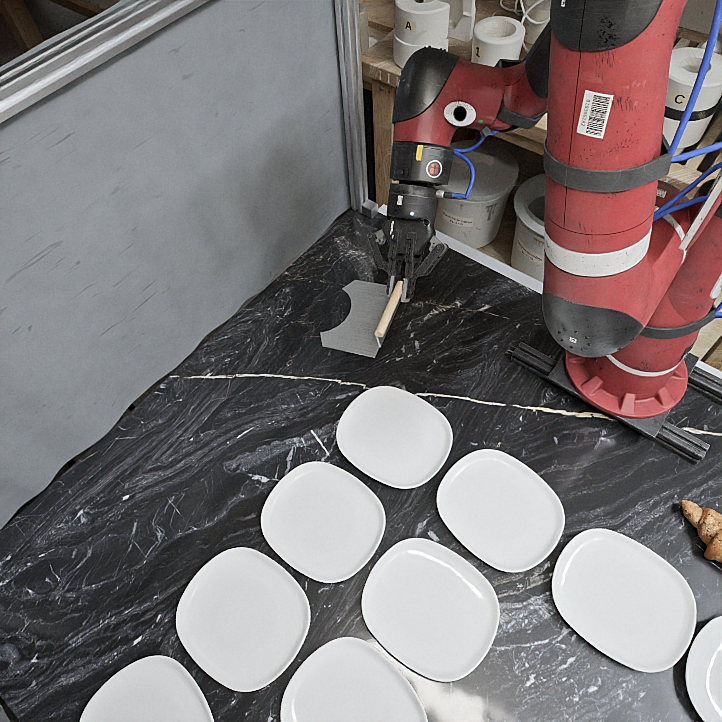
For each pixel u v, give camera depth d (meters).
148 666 0.823
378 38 1.820
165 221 0.911
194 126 0.858
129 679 0.816
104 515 0.961
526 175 2.194
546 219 0.596
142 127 0.788
